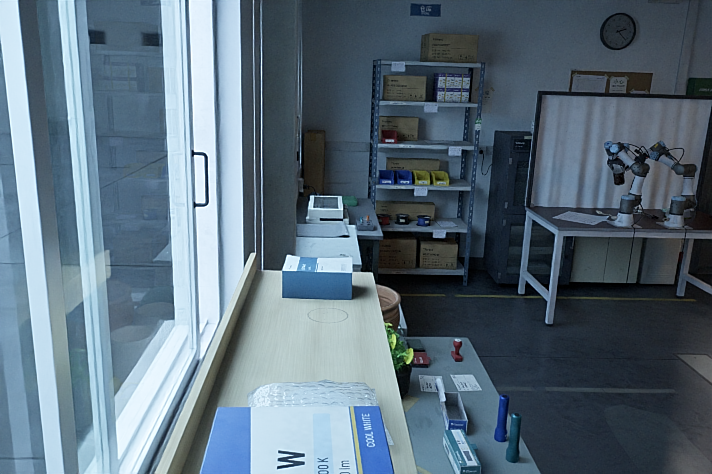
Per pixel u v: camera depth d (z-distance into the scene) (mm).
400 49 5283
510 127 5486
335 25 5215
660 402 3482
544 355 4028
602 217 4665
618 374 3800
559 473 2818
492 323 4529
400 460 704
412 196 5612
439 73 4988
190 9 1556
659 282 5508
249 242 1900
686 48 5344
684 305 5039
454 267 5366
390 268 5351
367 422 585
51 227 691
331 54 5273
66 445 746
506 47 5311
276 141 2147
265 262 2257
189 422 703
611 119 4849
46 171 676
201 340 1656
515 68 5358
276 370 907
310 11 5180
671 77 5426
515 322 4562
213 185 1671
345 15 5198
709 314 4858
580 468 2860
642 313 4830
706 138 4906
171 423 1263
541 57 5342
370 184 5570
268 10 2038
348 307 1163
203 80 1601
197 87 1605
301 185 4598
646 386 3661
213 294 1750
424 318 4580
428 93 5385
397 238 5327
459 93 5040
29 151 646
